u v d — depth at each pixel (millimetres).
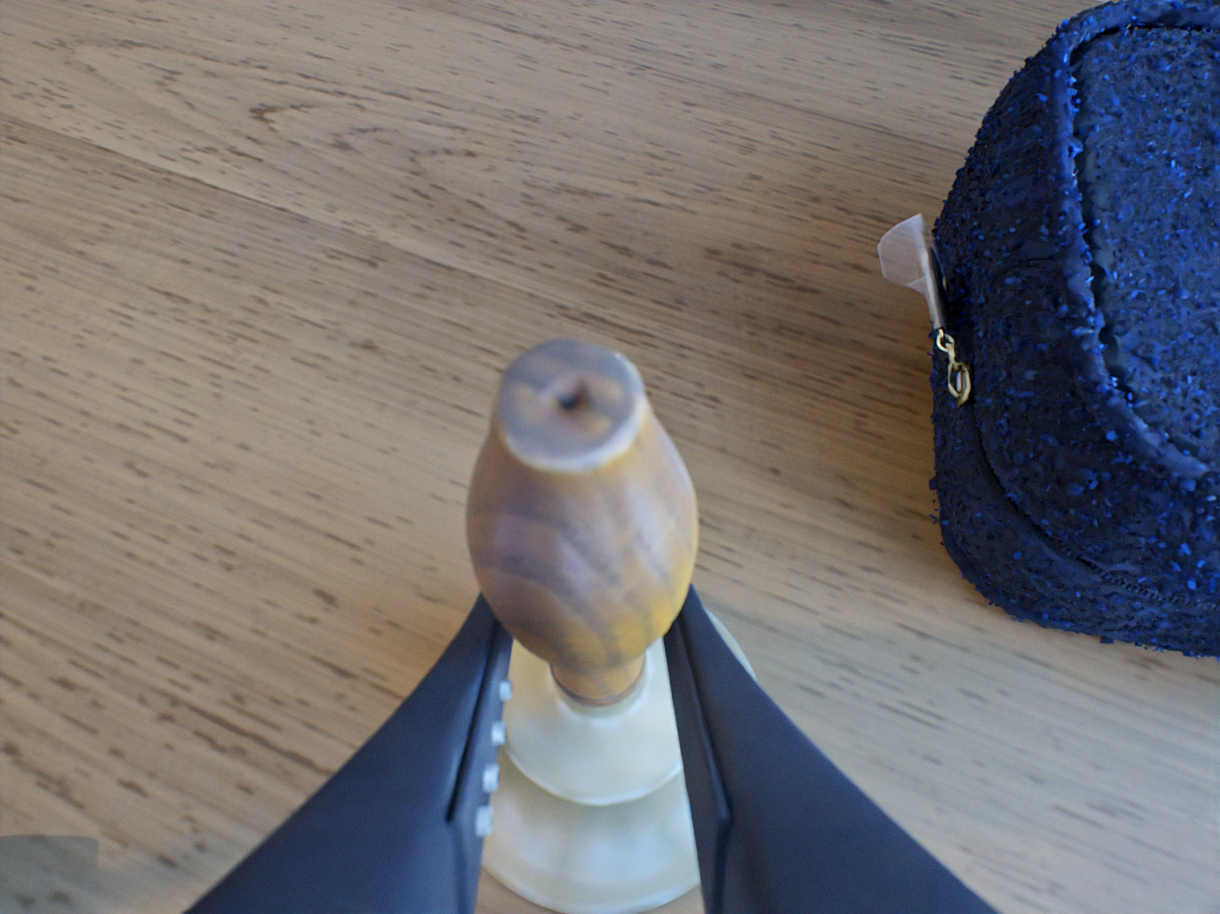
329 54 332
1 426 250
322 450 246
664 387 256
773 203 293
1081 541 178
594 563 74
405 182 298
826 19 342
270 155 305
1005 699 211
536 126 312
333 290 275
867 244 284
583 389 67
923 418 250
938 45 334
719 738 84
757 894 64
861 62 329
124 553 230
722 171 300
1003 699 211
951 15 343
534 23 341
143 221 290
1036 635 219
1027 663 215
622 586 78
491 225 288
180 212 292
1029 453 176
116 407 253
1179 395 160
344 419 251
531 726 154
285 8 347
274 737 207
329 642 218
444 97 320
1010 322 186
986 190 212
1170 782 201
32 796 201
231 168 302
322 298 273
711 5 347
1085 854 194
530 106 317
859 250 282
